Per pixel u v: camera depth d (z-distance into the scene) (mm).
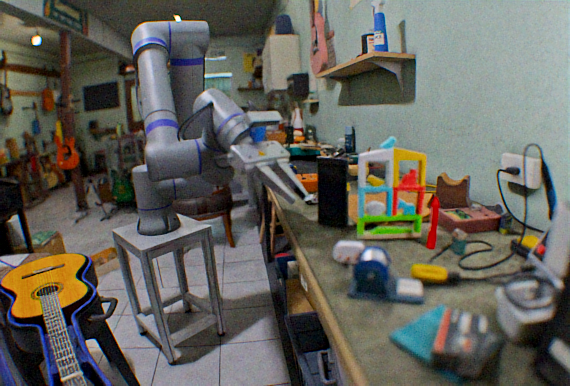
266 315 1694
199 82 1168
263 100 6981
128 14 4230
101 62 6212
